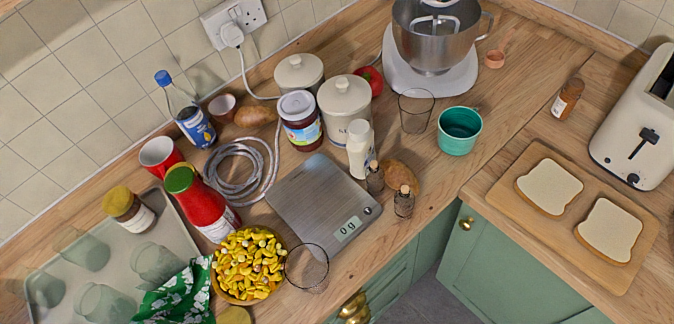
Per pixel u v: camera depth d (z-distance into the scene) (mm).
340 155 826
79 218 845
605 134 649
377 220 720
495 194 691
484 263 967
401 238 691
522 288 878
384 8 1122
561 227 631
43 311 713
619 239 586
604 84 820
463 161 765
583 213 638
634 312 541
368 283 915
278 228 745
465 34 726
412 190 708
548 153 721
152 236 779
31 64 608
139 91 794
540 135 769
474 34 749
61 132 724
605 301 563
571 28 905
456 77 857
